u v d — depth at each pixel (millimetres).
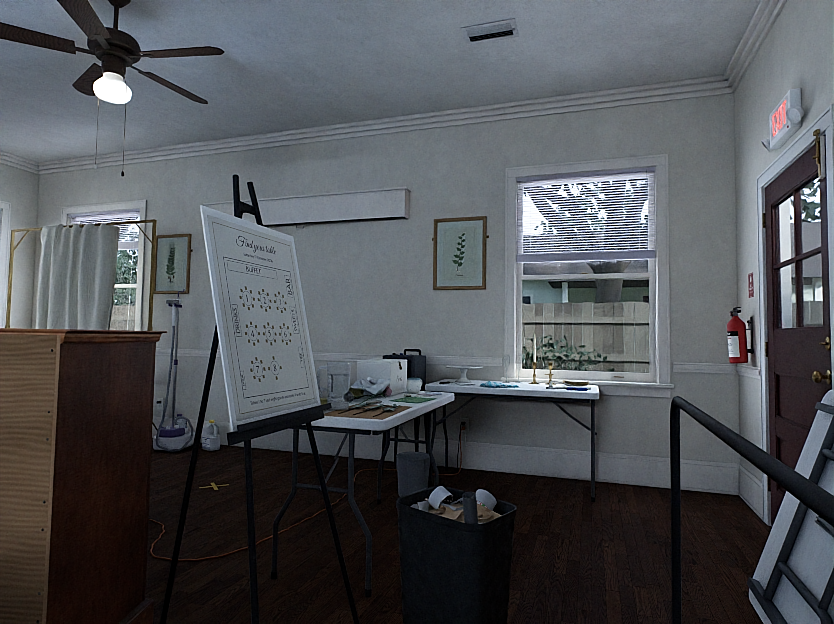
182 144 5433
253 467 4298
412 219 4663
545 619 2041
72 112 4694
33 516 1343
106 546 1569
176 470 4166
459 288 4454
